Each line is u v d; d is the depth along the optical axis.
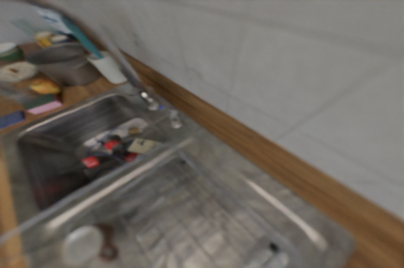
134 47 0.467
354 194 0.239
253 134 0.318
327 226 0.258
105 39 0.244
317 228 0.258
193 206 0.291
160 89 0.516
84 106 0.485
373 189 0.214
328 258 0.234
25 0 0.171
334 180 0.253
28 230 0.279
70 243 0.216
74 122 0.505
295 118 0.214
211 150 0.360
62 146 0.531
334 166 0.235
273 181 0.307
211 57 0.241
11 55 0.667
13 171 0.354
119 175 0.334
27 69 0.624
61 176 0.424
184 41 0.259
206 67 0.273
